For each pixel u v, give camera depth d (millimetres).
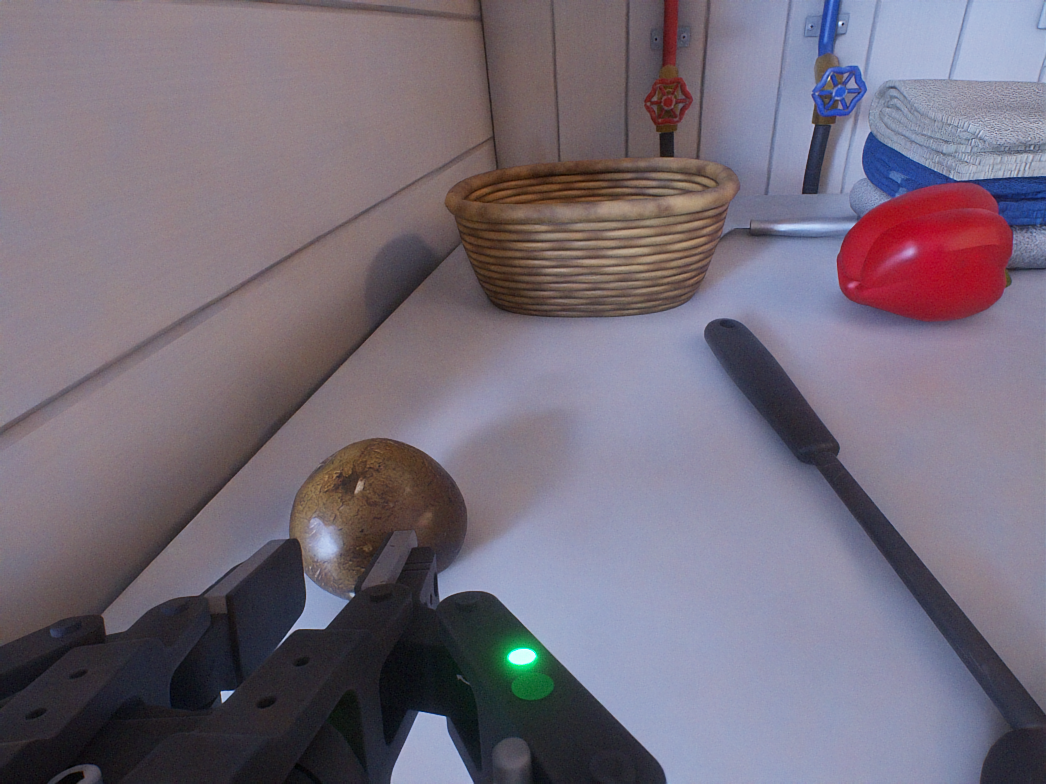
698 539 201
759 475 227
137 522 245
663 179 423
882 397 266
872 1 579
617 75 672
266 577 133
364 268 430
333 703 76
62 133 205
